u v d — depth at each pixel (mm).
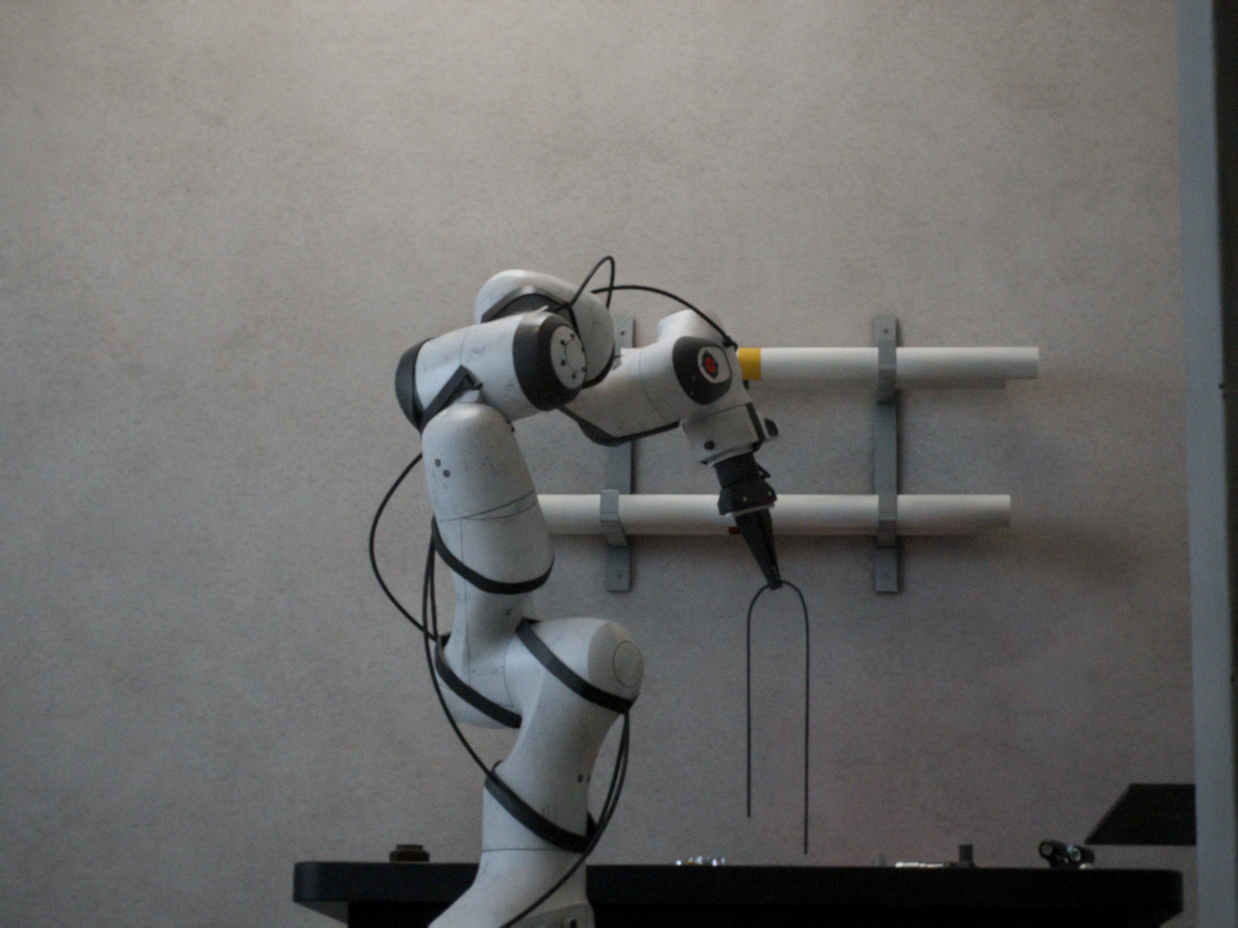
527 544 3202
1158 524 4084
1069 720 4036
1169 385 4123
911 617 4080
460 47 4301
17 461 4216
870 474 4126
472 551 3196
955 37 4252
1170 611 4057
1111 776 4016
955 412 4137
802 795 4039
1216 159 523
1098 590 4070
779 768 4049
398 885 3411
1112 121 4209
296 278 4245
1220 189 521
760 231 4211
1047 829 4007
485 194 4252
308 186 4273
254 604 4149
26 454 4218
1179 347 4134
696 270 4206
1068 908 3355
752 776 4050
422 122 4281
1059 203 4189
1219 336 516
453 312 4218
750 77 4261
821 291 4187
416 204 4256
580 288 3356
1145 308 4149
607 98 4269
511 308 3310
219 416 4210
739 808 4042
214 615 4149
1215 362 519
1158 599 4062
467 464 3179
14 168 4310
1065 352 4144
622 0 4299
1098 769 4019
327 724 4106
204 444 4202
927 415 4138
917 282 4180
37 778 4118
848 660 4074
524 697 3209
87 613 4163
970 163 4211
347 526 4163
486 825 3212
